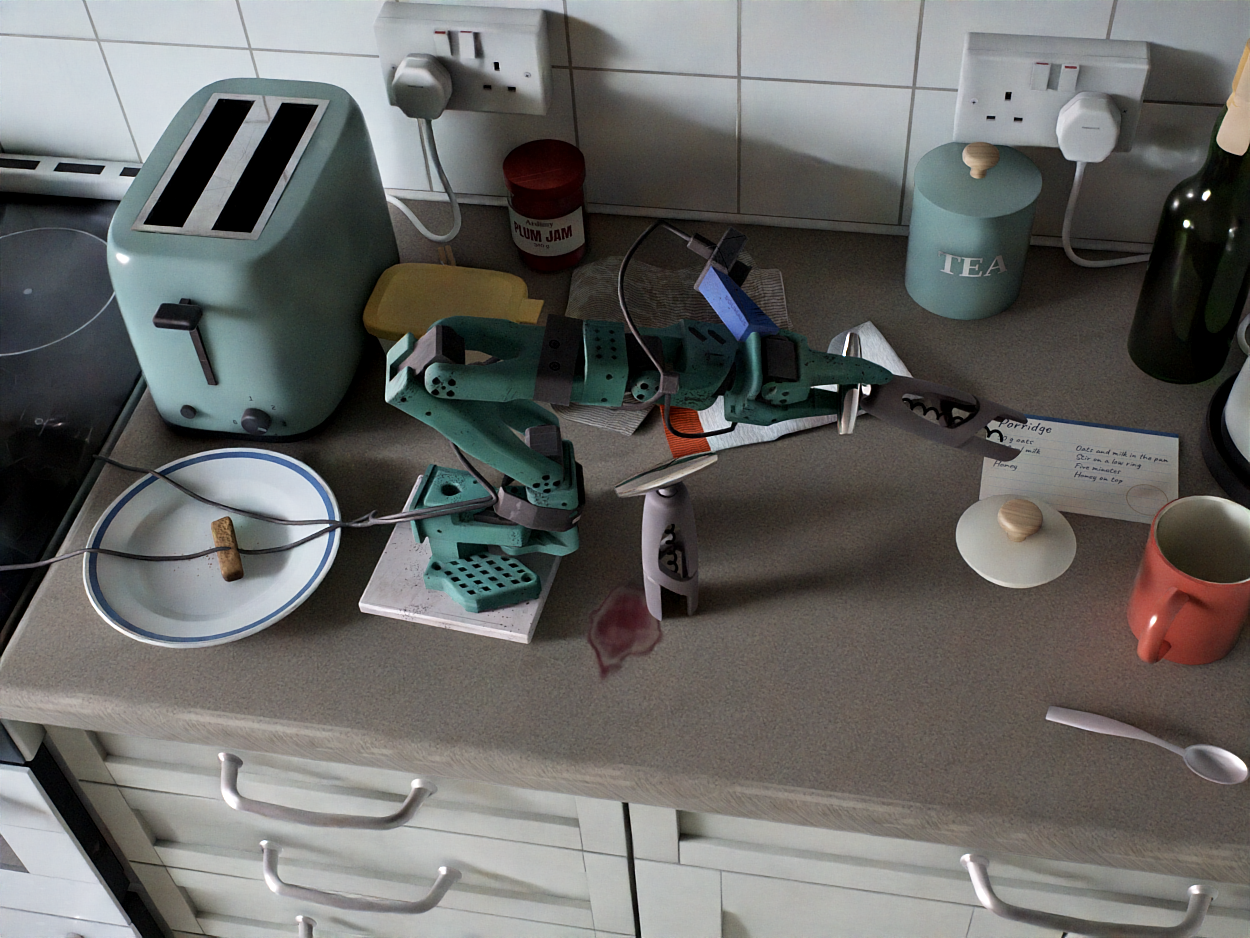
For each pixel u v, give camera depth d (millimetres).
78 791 1333
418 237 1445
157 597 1165
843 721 1066
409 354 1007
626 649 1117
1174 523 1076
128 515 1209
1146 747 1040
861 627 1119
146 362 1225
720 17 1280
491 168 1445
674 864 1205
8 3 1402
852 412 1031
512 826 1204
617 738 1067
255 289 1149
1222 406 1224
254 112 1263
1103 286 1350
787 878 1187
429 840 1249
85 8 1390
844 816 1028
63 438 1291
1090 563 1147
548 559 1163
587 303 1301
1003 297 1316
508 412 1058
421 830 1238
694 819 1159
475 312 1286
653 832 1169
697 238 1032
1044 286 1354
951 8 1236
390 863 1313
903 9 1245
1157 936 1065
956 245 1268
